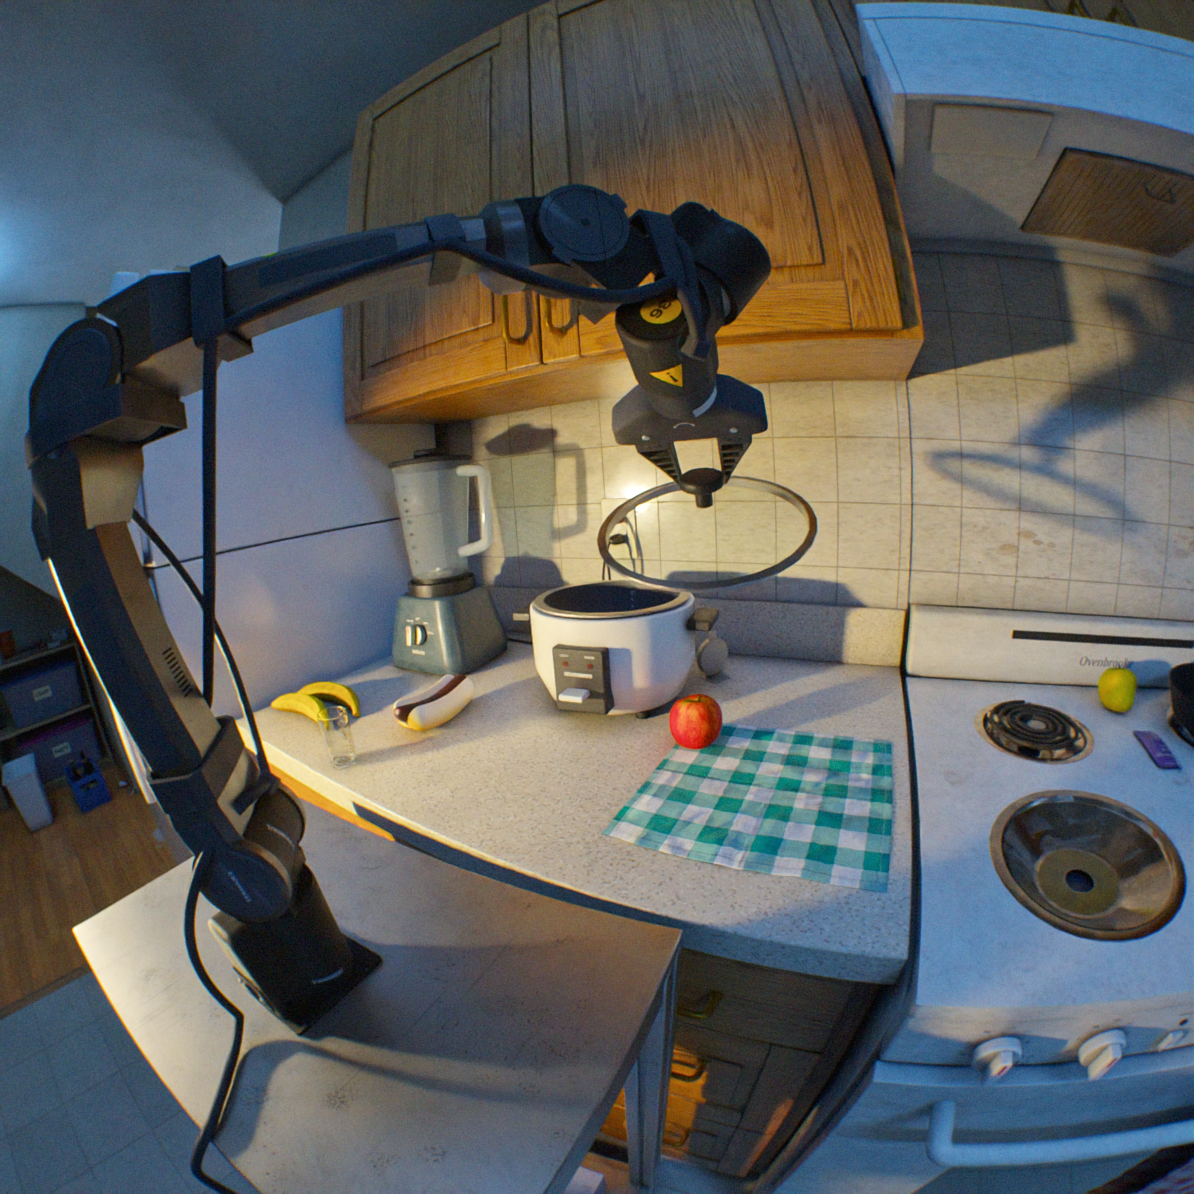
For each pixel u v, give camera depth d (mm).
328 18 544
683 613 692
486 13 658
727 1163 483
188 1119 491
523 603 1137
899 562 765
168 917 293
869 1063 283
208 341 178
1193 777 296
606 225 232
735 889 377
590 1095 201
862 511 778
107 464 185
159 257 1333
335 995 258
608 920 350
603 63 480
